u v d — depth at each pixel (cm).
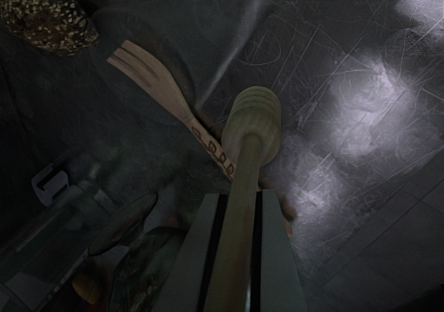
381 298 199.6
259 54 24.3
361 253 185.4
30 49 38.9
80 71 36.5
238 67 25.9
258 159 7.9
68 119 44.2
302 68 23.3
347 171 26.6
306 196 30.5
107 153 44.3
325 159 27.0
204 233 6.1
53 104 43.8
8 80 46.1
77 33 29.3
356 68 21.4
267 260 5.6
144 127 36.7
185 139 34.4
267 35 23.2
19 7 27.7
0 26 39.2
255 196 6.6
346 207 28.9
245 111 9.2
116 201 51.8
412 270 173.8
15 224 61.4
